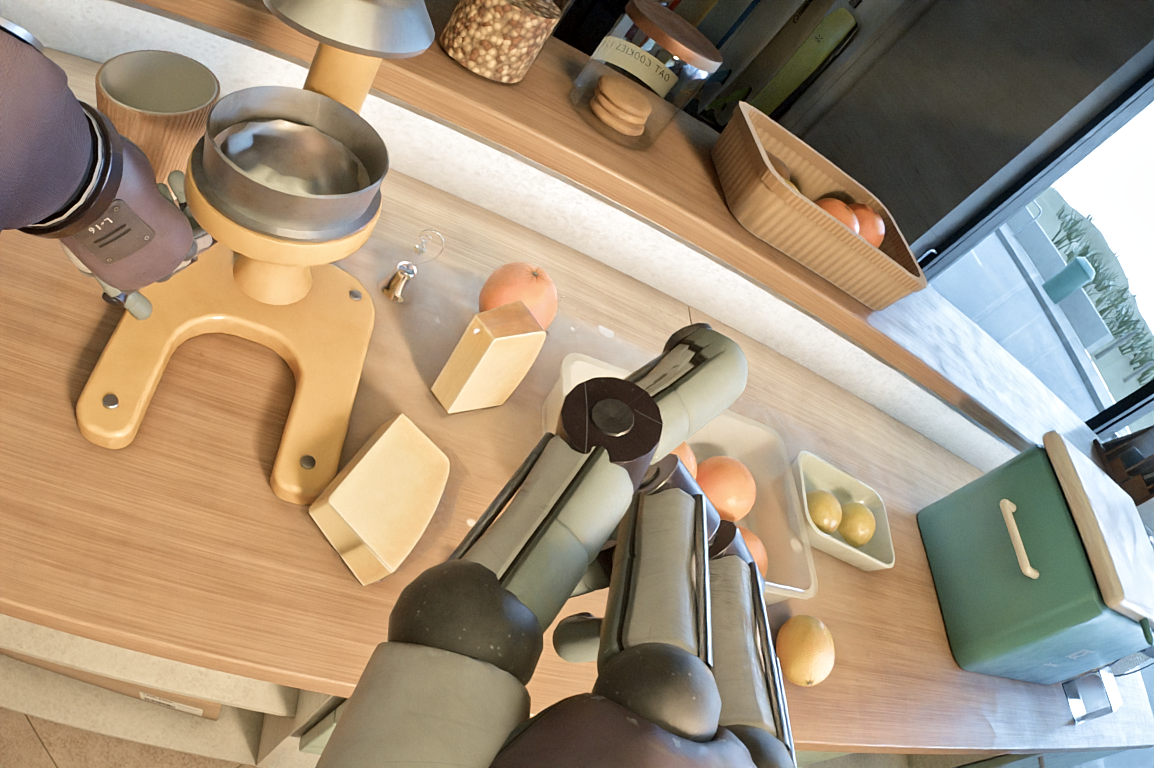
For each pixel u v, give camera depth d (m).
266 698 0.712
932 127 2.576
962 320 1.115
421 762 0.072
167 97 0.472
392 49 0.256
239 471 0.441
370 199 0.343
